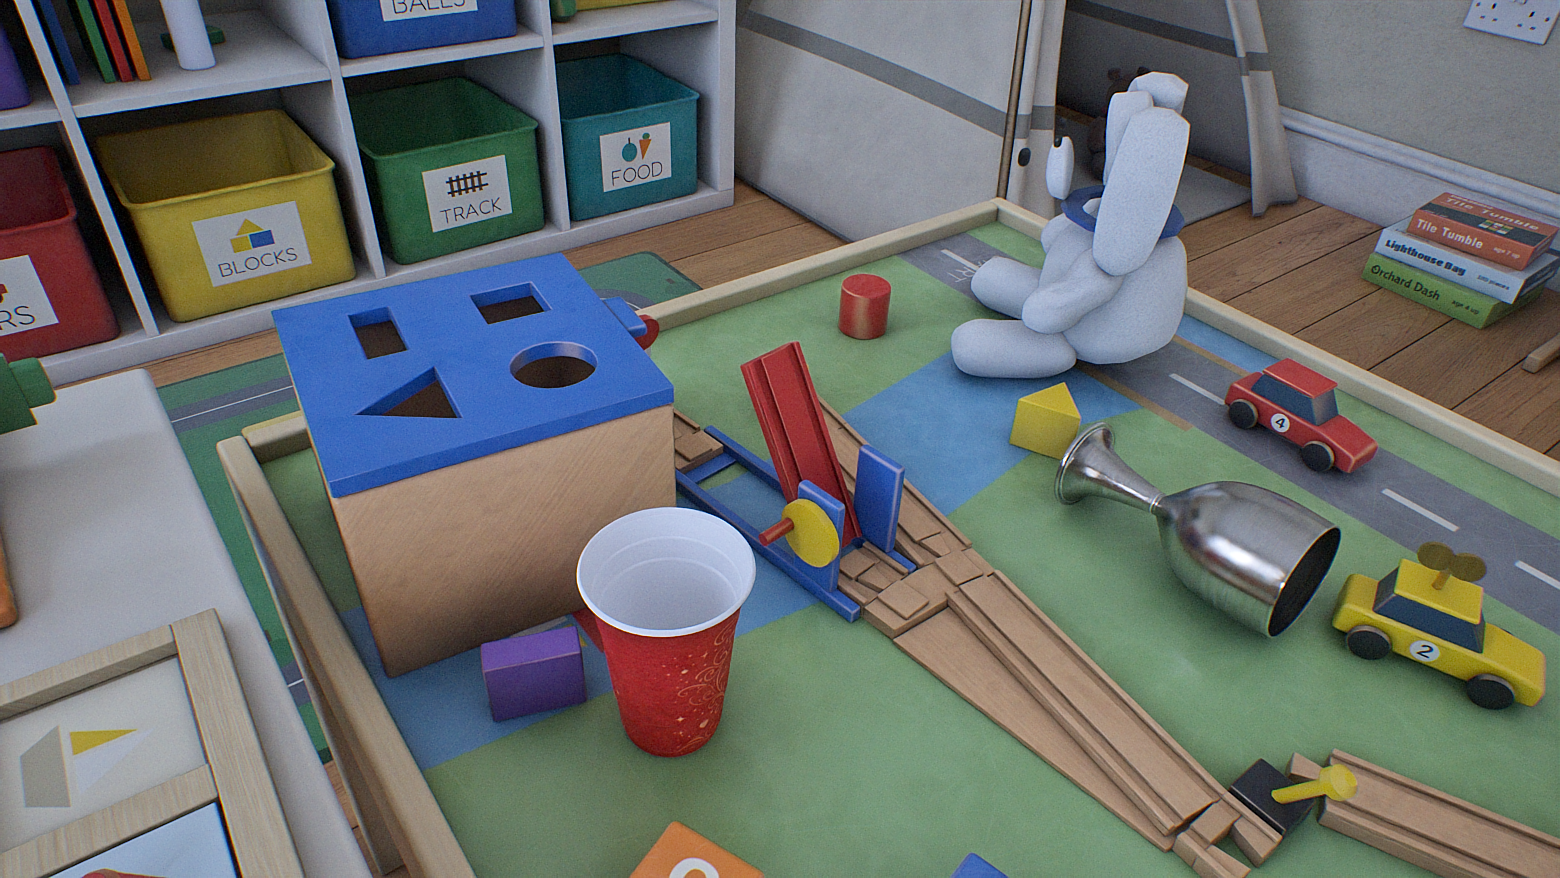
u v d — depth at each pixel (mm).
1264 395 725
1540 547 648
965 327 768
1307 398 698
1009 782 492
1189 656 561
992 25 1709
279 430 669
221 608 430
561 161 1812
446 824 446
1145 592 601
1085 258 707
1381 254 1916
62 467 501
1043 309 715
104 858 327
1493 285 1784
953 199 1774
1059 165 715
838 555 559
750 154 2168
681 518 481
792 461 581
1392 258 1904
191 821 339
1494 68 1910
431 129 1984
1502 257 1784
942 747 506
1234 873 448
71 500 482
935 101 1809
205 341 1588
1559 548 648
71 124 1342
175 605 431
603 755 495
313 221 1615
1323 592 607
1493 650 536
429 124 1976
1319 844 471
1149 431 734
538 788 479
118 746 369
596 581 461
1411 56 2015
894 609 567
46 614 424
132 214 1465
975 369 764
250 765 356
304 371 514
